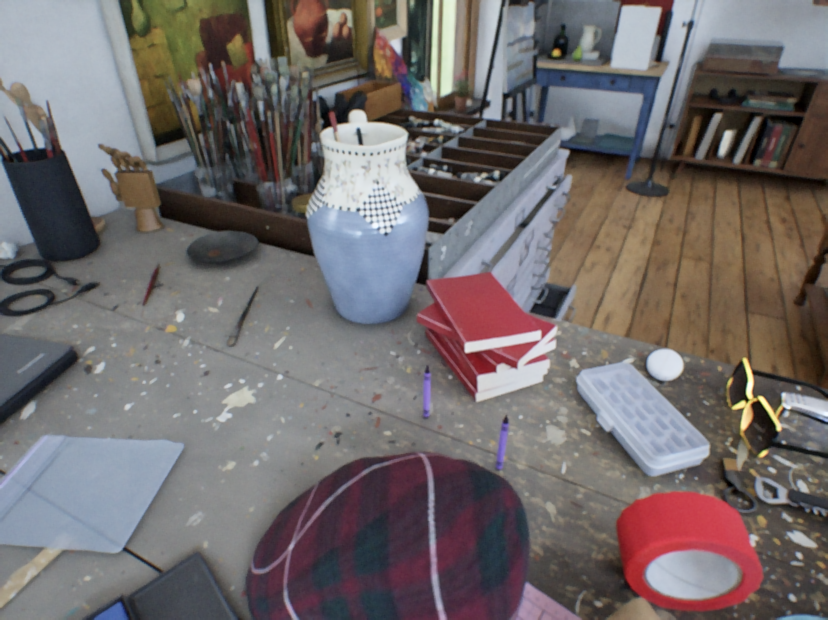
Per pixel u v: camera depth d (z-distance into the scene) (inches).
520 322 29.20
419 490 18.81
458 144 68.32
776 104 133.07
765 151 137.56
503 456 24.58
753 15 137.20
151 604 19.62
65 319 35.95
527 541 17.51
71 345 31.40
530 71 125.76
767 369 78.35
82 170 50.33
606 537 22.20
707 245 114.13
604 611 19.62
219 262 42.85
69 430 27.26
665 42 143.38
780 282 100.54
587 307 92.71
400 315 36.10
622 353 32.97
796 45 136.25
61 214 41.17
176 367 31.63
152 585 20.22
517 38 113.59
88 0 46.95
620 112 162.96
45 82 45.51
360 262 31.43
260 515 23.03
